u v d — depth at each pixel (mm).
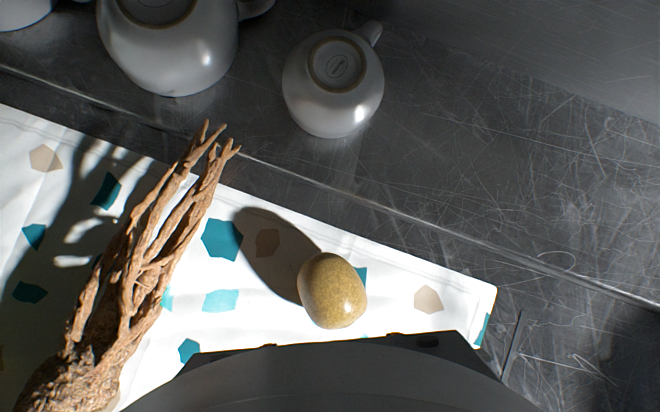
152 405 73
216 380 73
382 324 432
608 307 449
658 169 447
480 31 412
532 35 395
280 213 436
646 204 443
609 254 436
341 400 57
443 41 443
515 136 441
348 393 59
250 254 431
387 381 68
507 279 445
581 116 447
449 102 440
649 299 434
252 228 433
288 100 399
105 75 421
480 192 433
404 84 439
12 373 407
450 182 432
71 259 420
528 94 446
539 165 440
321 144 428
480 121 440
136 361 415
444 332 181
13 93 432
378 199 426
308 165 425
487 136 439
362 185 427
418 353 83
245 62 431
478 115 441
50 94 434
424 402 59
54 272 418
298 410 54
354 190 426
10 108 430
